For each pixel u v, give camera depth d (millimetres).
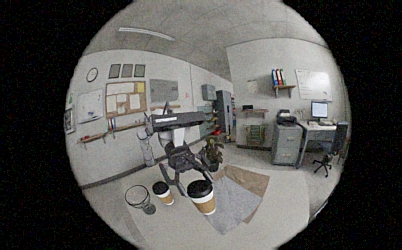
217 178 384
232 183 332
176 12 474
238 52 1580
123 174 999
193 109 2695
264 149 1730
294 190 159
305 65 710
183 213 191
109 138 882
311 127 648
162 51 1511
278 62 1129
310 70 655
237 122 2035
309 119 964
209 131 3414
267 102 1529
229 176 385
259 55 1328
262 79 1472
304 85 894
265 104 1565
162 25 689
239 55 1594
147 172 421
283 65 1083
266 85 1456
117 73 874
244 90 1772
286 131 956
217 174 415
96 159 547
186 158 220
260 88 1551
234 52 1635
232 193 275
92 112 547
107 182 606
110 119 829
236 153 1871
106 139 824
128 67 1040
